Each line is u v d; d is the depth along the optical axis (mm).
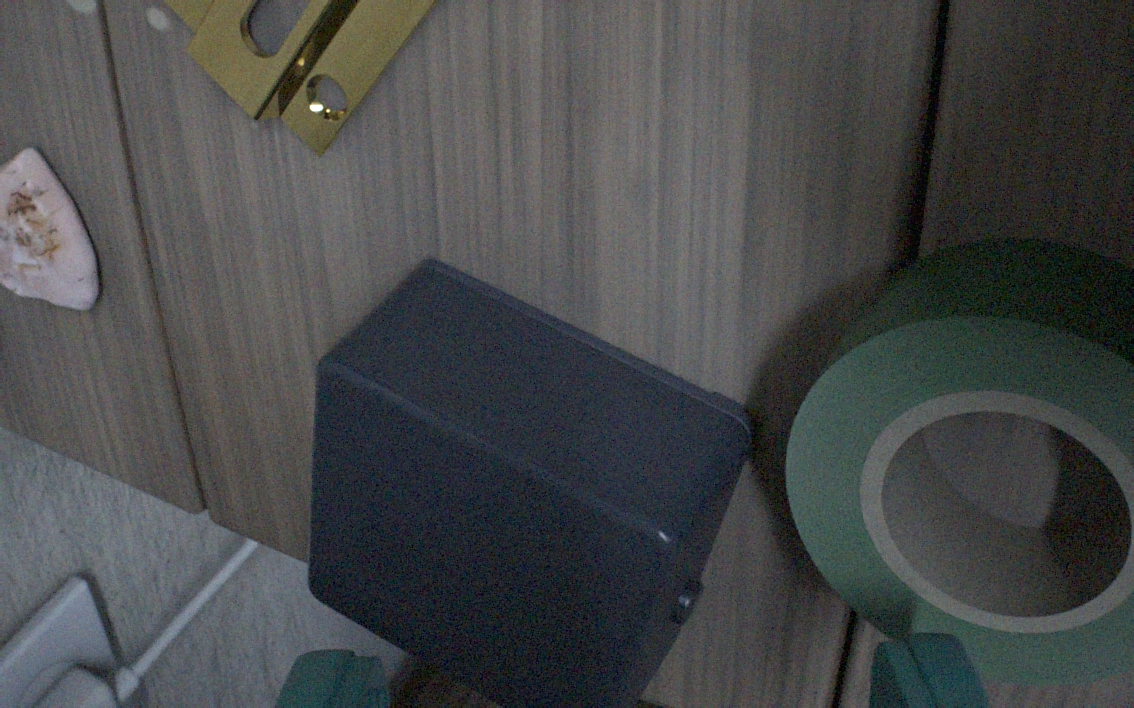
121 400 293
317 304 245
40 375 305
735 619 240
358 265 234
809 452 185
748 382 209
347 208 228
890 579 191
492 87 200
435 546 216
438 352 208
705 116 187
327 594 240
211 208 244
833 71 174
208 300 259
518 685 227
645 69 187
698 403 210
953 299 167
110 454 308
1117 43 153
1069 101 160
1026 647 186
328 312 244
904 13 165
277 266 244
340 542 228
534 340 214
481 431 198
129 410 294
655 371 213
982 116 167
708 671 251
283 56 206
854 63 172
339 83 210
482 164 209
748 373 208
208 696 632
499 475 199
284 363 258
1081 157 164
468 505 206
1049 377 161
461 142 209
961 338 164
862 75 172
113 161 250
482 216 215
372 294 236
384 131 215
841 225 186
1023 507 198
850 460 183
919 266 181
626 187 200
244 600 641
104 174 253
